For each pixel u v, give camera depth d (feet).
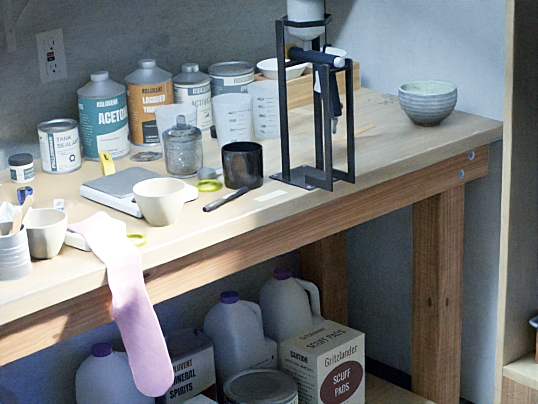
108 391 9.299
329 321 9.974
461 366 10.873
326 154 8.041
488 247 10.151
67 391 10.107
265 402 9.207
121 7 9.224
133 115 9.177
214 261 7.985
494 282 10.236
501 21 9.220
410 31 9.947
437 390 10.262
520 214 6.850
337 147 8.991
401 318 11.243
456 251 9.824
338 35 10.576
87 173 8.778
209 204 7.963
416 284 10.008
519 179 6.740
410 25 9.923
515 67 6.407
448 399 10.403
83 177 8.707
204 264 7.937
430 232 9.686
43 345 7.307
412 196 9.060
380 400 10.393
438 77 9.902
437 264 9.751
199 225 7.770
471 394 10.898
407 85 9.434
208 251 7.924
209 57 9.937
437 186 9.212
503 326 7.101
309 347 9.596
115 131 8.921
